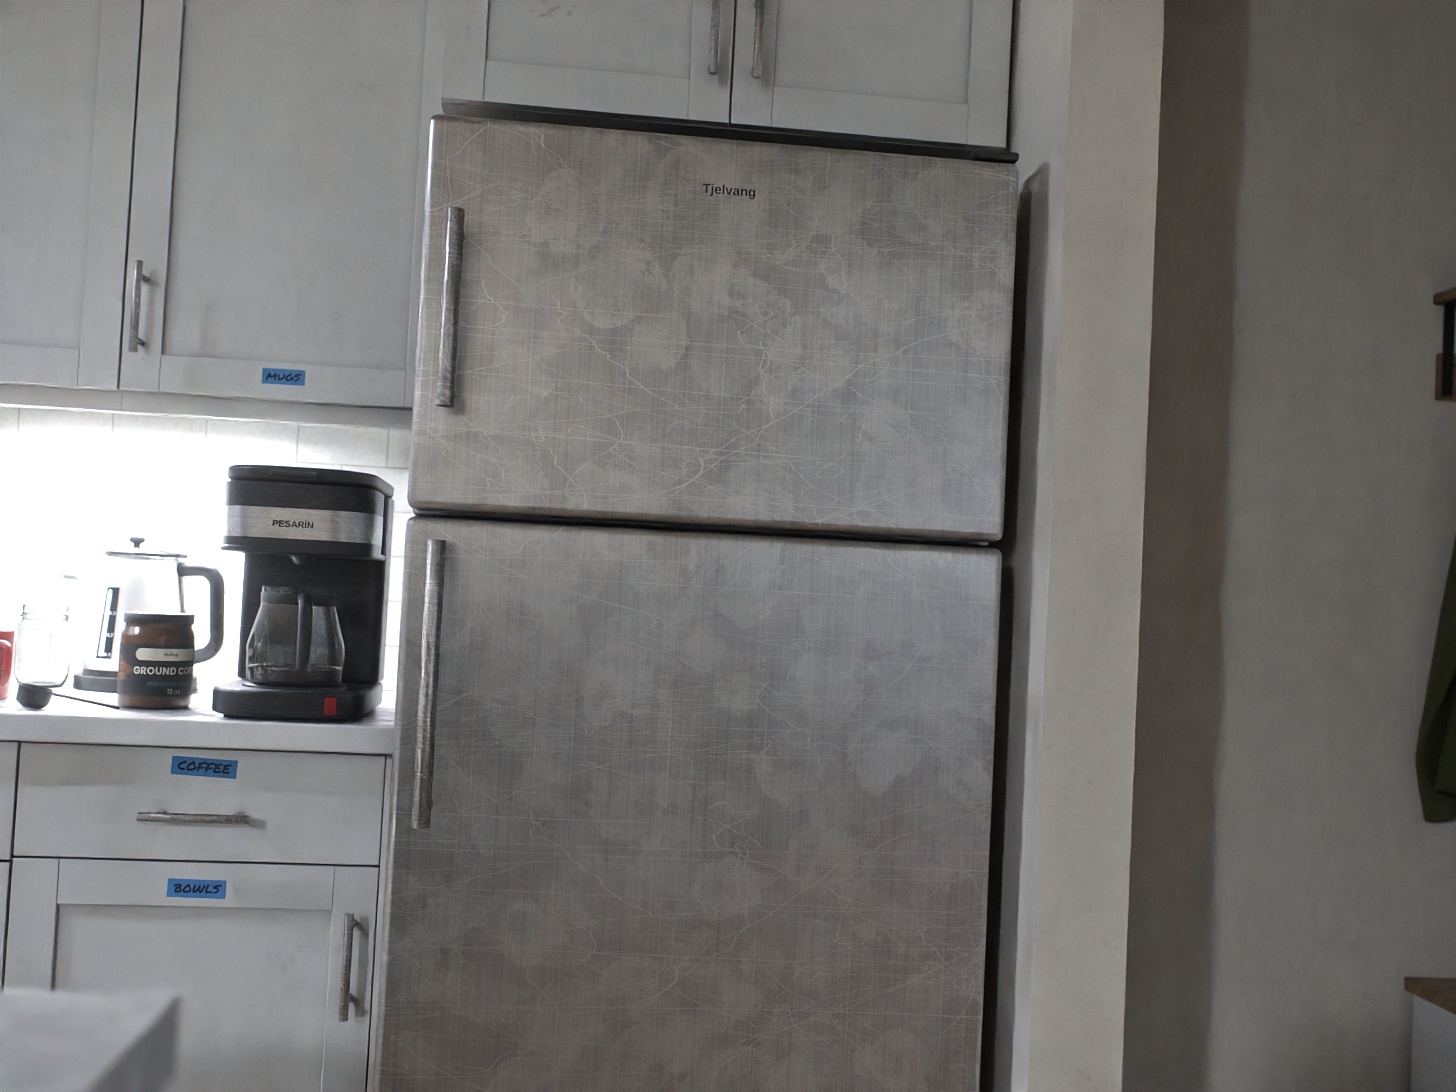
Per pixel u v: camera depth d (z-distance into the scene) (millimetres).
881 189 1754
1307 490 2617
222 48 2105
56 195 2072
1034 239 1833
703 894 1703
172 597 2157
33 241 2066
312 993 1804
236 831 1792
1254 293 2616
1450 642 2528
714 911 1704
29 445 2355
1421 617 2635
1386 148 2654
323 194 2115
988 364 1763
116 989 1778
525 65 1872
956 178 1765
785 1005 1710
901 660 1739
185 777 1787
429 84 2130
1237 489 2601
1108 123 1734
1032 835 1717
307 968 1805
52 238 2069
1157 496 2583
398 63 2133
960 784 1743
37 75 2073
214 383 2082
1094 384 1722
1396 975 2609
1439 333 2655
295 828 1800
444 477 1683
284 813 1799
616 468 1706
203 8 2103
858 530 1741
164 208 2081
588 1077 1681
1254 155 2624
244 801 1794
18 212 2065
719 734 1711
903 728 1737
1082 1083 1695
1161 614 2578
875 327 1748
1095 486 1719
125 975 1779
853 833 1726
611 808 1694
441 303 1634
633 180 1719
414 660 1672
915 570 1744
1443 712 2585
